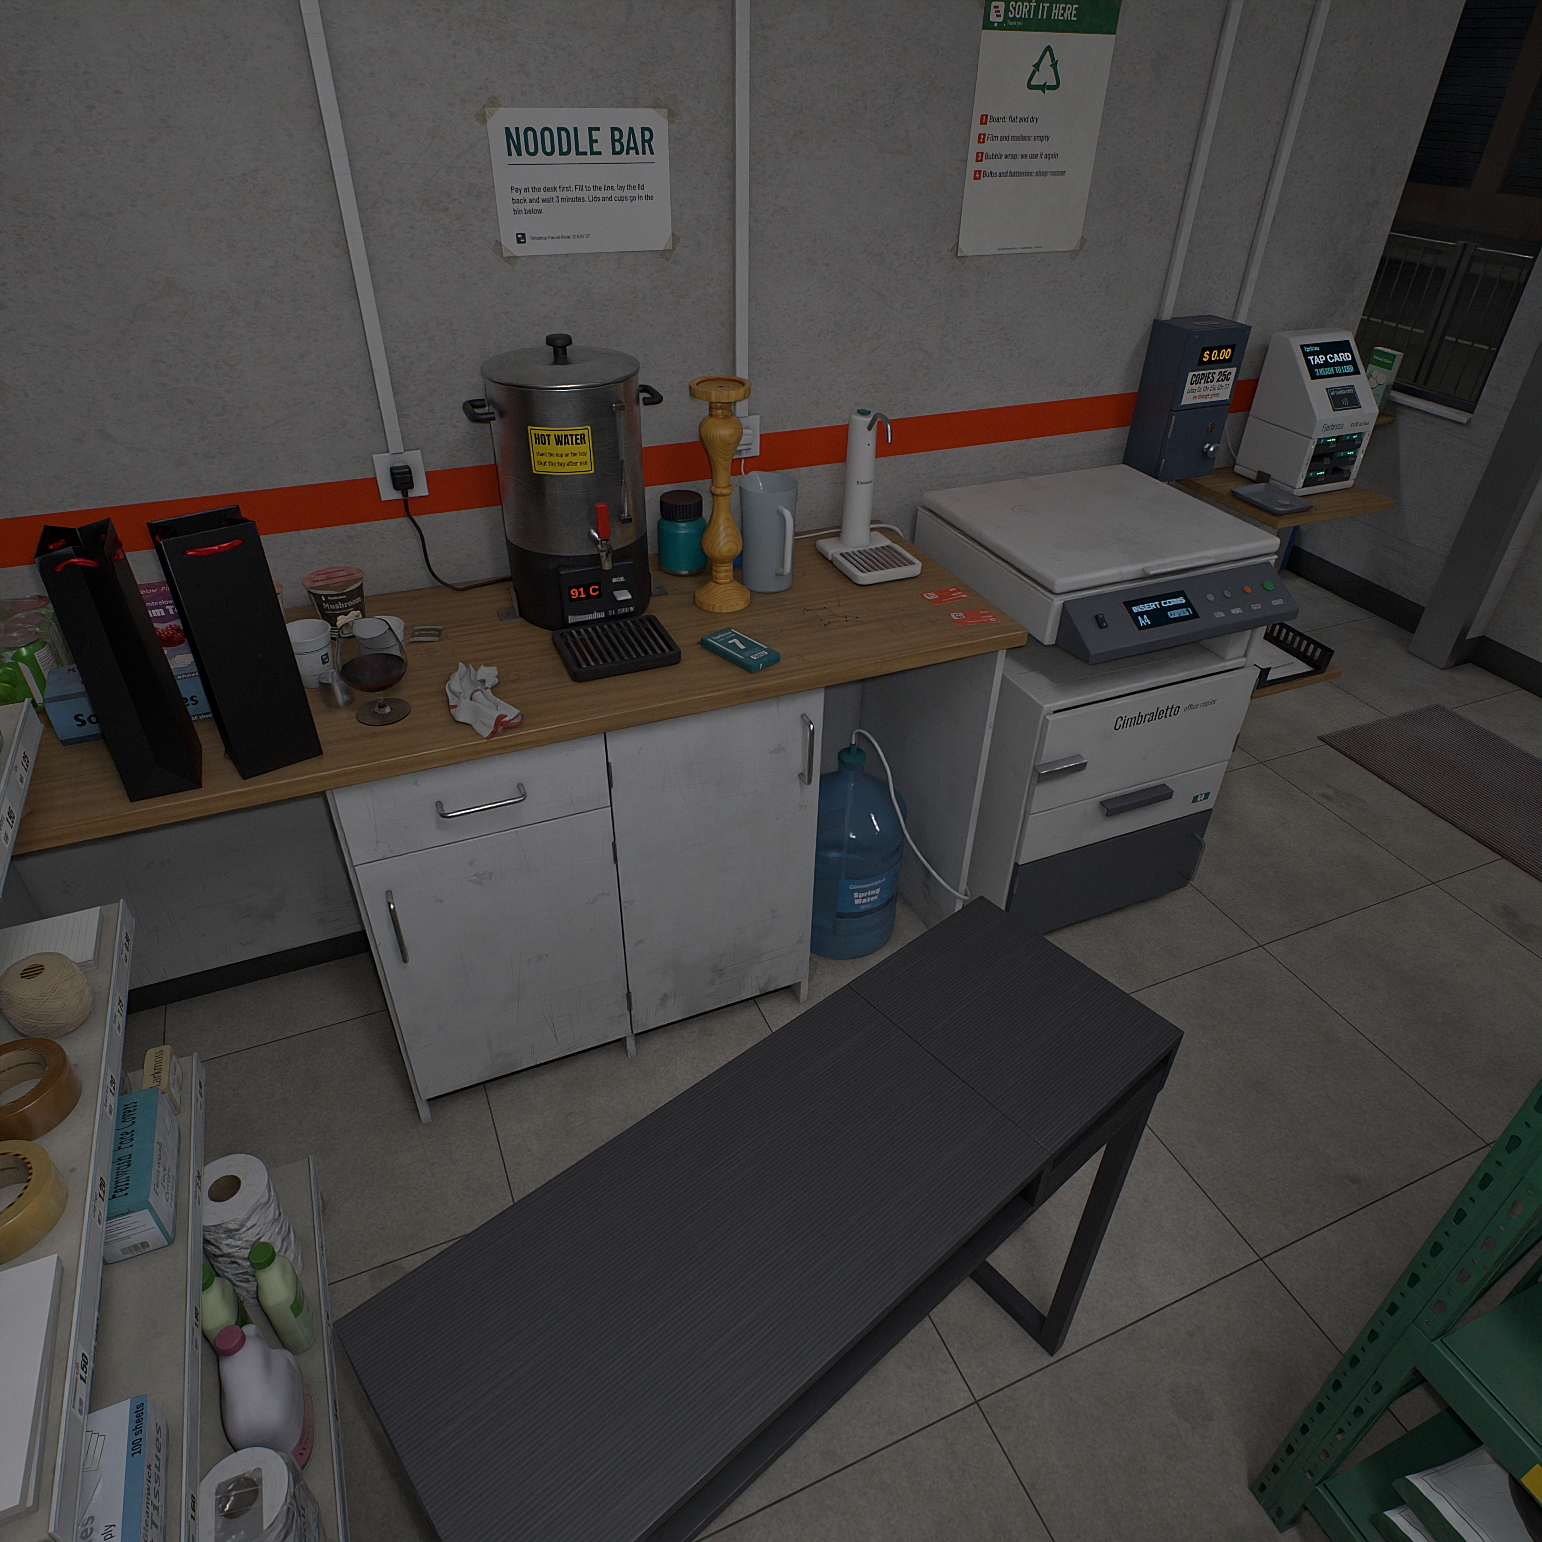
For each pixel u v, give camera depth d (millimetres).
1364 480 3900
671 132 1725
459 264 1703
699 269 1863
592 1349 924
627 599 1818
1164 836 2398
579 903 1841
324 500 1817
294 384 1701
